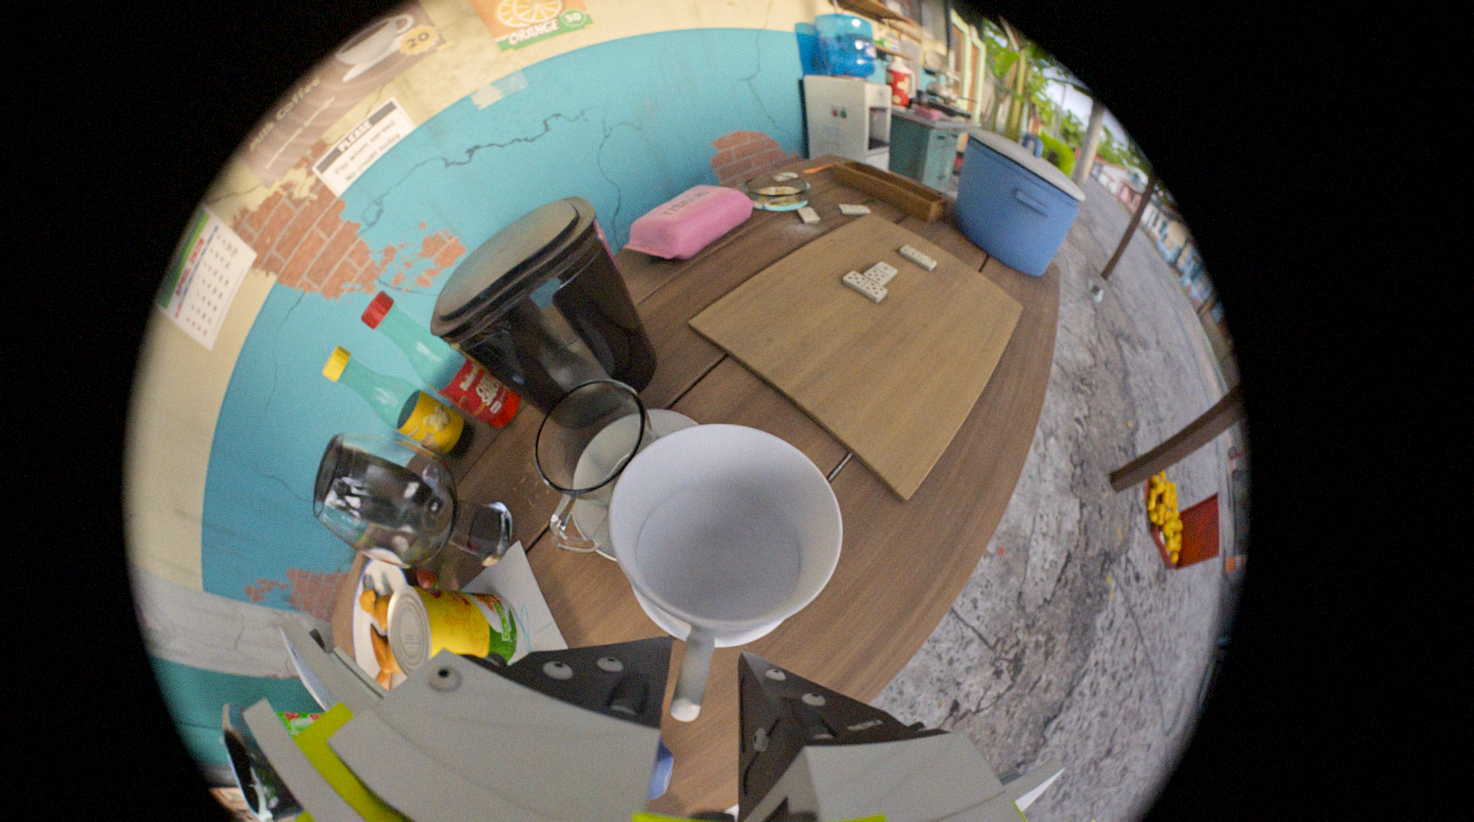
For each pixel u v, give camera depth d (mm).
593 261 171
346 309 448
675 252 329
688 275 349
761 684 74
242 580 361
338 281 378
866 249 294
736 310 299
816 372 257
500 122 370
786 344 273
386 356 642
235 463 284
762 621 83
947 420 215
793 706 63
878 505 221
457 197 480
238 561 340
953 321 239
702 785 182
